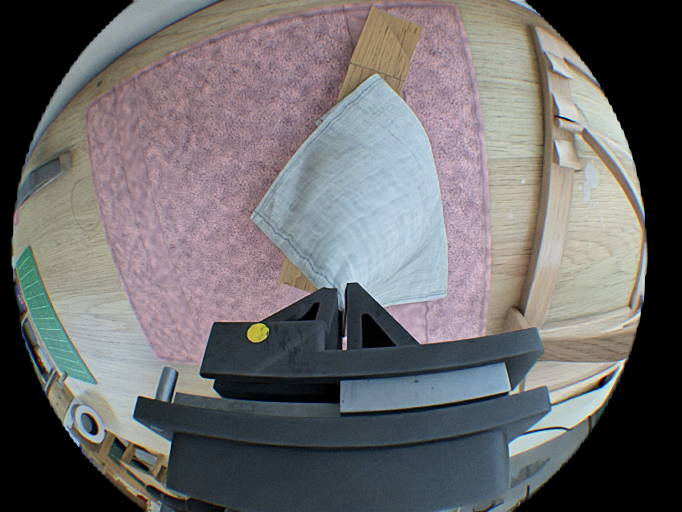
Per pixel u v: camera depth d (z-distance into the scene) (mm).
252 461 57
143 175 250
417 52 189
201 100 219
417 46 187
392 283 210
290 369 71
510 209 232
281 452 58
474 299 265
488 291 260
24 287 382
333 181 160
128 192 259
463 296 265
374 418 59
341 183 157
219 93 216
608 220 216
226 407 72
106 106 223
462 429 53
